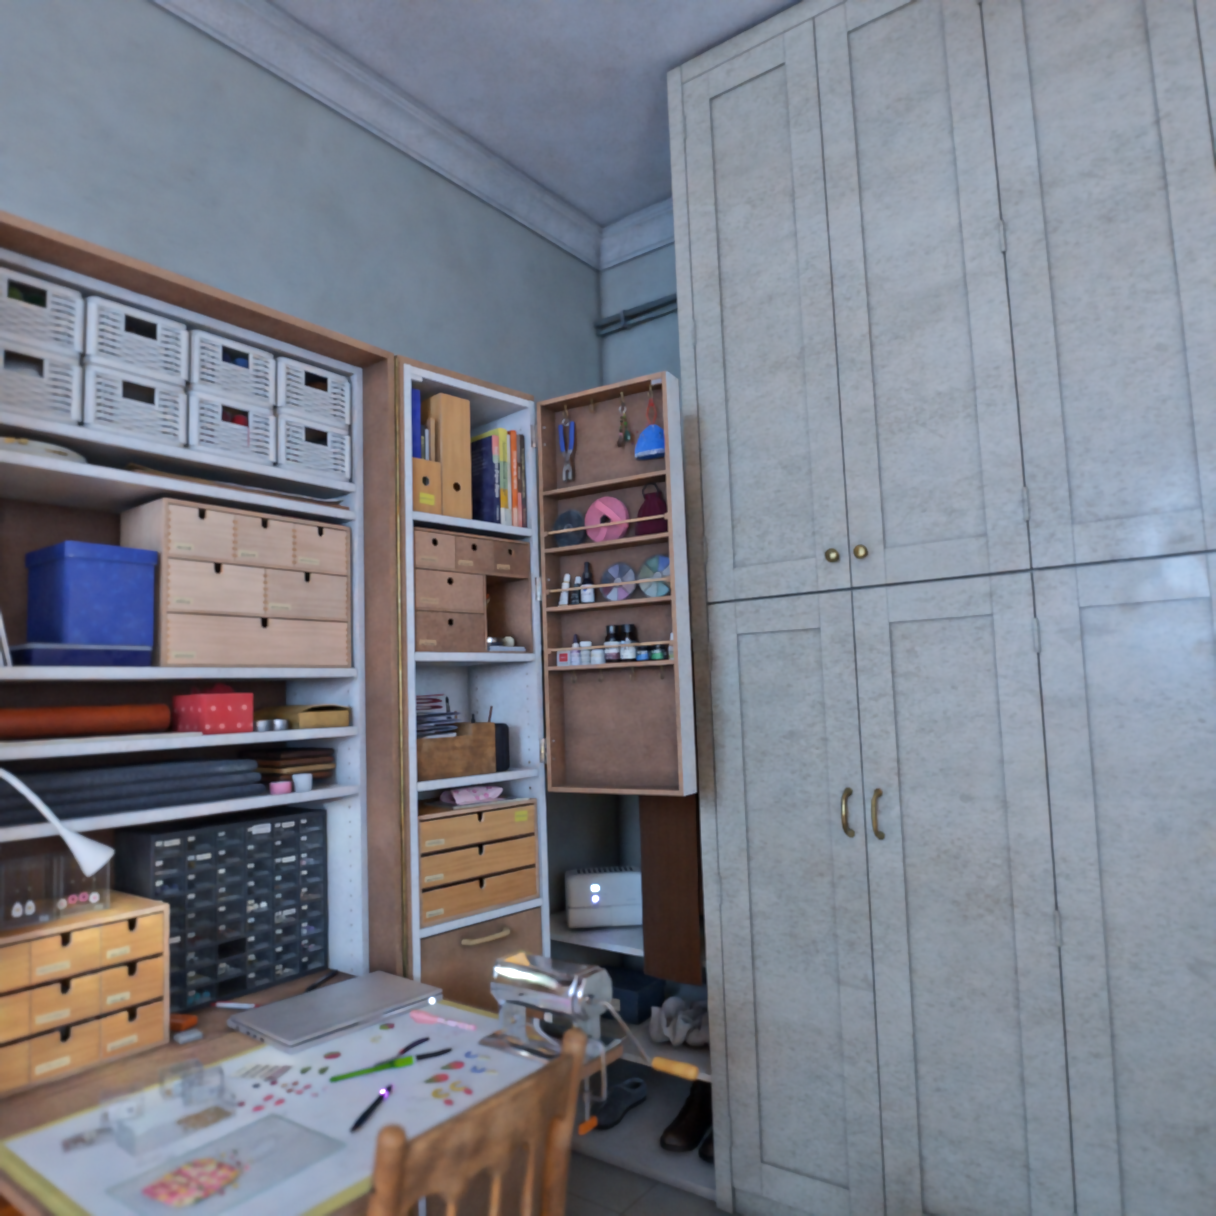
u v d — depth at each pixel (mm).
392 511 1901
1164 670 1706
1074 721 1791
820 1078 2085
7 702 1590
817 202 2198
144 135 1996
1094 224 1819
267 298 2232
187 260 2061
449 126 2709
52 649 1418
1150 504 1735
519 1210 1994
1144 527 1733
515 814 2095
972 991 1890
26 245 1389
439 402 2045
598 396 2180
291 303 2290
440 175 2780
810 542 2174
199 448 1654
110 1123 1208
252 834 1823
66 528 1698
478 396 2140
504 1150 1034
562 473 2269
